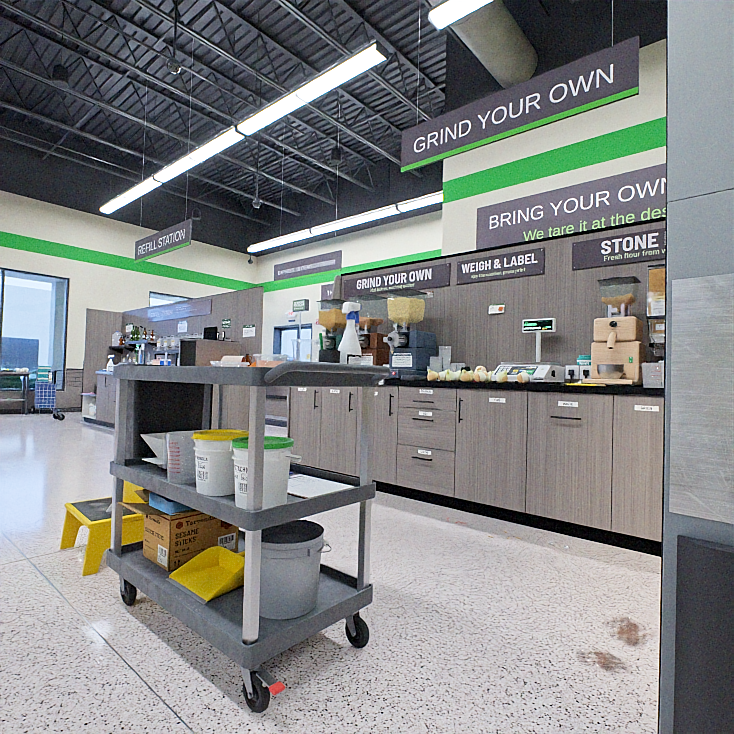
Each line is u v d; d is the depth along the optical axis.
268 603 1.381
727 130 0.856
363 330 4.067
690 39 0.902
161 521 1.736
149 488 1.571
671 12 0.927
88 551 2.018
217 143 6.610
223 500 1.405
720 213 0.860
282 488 1.342
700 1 0.892
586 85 2.976
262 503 1.305
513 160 5.559
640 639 1.624
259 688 1.204
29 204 9.273
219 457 1.448
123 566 1.689
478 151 5.873
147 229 11.077
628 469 2.465
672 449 0.900
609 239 3.139
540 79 3.178
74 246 9.892
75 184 9.898
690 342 0.885
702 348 0.871
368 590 1.540
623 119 4.777
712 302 0.863
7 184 8.994
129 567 1.655
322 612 1.379
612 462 2.530
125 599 1.772
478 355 3.768
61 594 1.836
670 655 0.889
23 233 9.201
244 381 1.226
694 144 0.892
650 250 2.976
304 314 12.026
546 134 5.305
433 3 4.389
